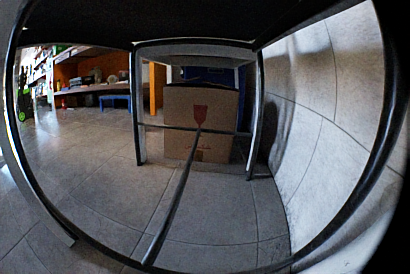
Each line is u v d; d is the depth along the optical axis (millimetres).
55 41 142
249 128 848
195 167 520
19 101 1070
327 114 128
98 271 114
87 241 88
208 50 355
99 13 148
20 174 96
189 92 478
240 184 403
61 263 81
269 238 171
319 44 96
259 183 387
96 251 172
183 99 492
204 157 539
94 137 773
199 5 149
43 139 694
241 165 507
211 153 526
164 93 502
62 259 96
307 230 79
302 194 179
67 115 1311
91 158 557
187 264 167
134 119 467
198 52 365
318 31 74
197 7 157
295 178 243
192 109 494
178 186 192
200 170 500
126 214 307
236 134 382
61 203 282
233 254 169
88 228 233
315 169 155
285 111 367
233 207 315
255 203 308
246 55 326
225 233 237
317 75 151
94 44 240
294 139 293
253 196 338
